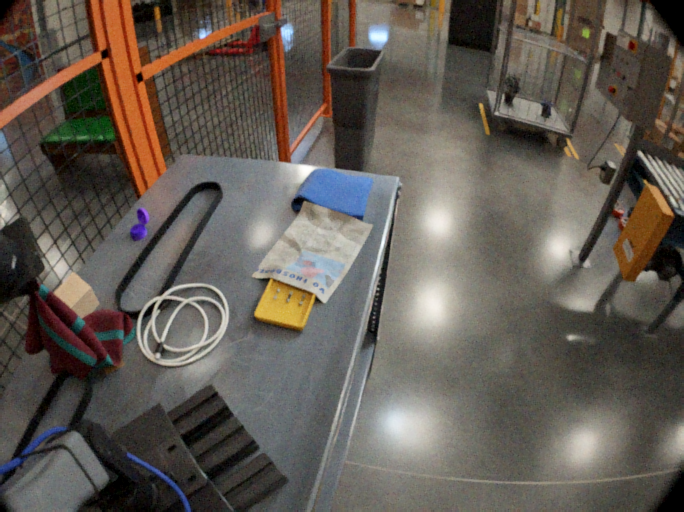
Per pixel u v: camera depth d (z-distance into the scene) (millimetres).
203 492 347
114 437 382
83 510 292
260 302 584
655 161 1305
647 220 1134
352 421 1086
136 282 630
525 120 2762
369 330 1319
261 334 558
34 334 417
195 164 909
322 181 794
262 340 551
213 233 719
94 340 470
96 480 210
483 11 4876
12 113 517
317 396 488
